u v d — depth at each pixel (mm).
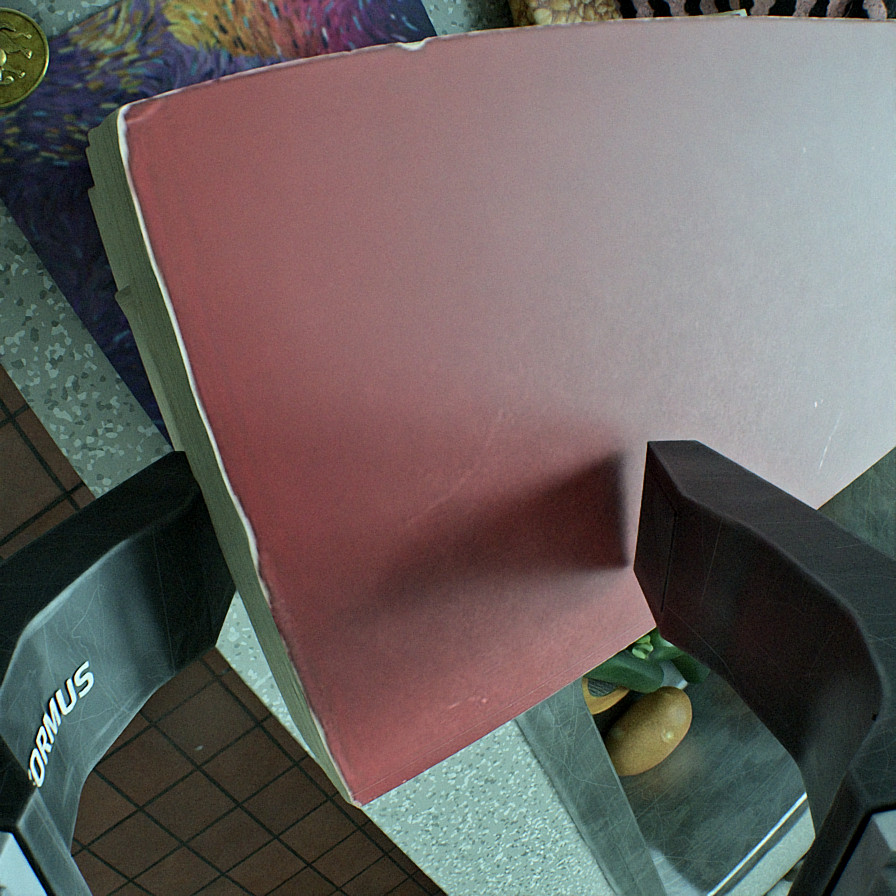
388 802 350
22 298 203
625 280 112
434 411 102
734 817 684
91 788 1261
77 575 88
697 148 112
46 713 80
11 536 1063
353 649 107
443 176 92
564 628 129
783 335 138
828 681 81
